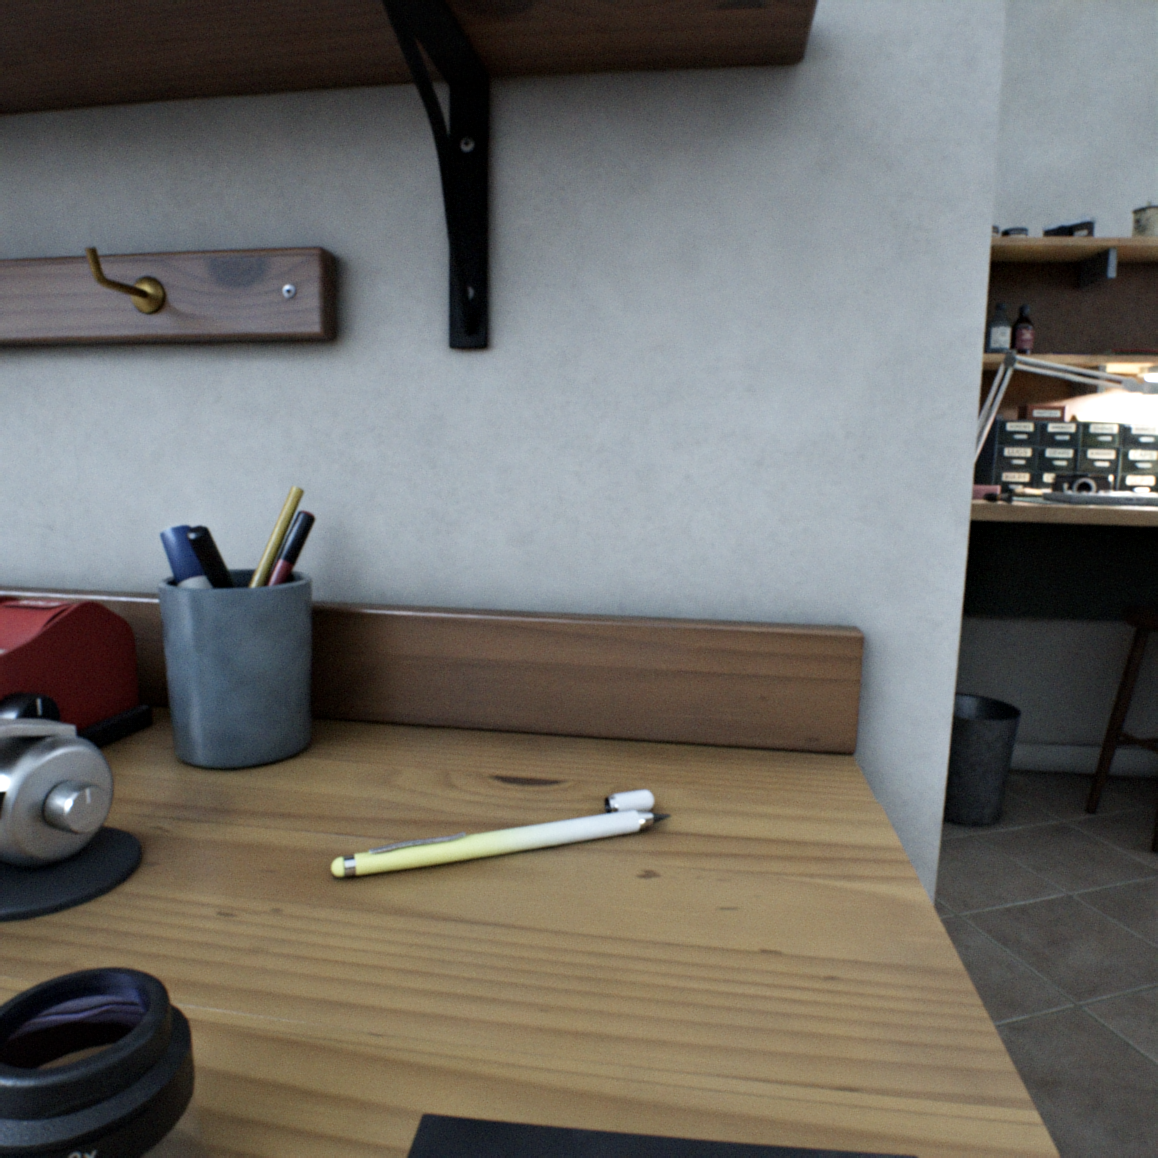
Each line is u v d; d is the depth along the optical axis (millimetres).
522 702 464
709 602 462
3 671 373
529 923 276
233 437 491
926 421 431
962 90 406
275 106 459
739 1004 235
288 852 321
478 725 470
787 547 451
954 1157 181
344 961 252
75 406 505
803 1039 221
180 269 461
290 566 445
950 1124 191
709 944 265
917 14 404
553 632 456
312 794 377
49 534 520
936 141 411
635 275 443
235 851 321
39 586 527
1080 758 2478
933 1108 196
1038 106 2256
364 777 399
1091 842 2022
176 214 477
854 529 445
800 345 435
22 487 519
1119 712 2121
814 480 444
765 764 427
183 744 404
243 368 484
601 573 469
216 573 385
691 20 374
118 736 440
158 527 508
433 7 358
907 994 240
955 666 447
